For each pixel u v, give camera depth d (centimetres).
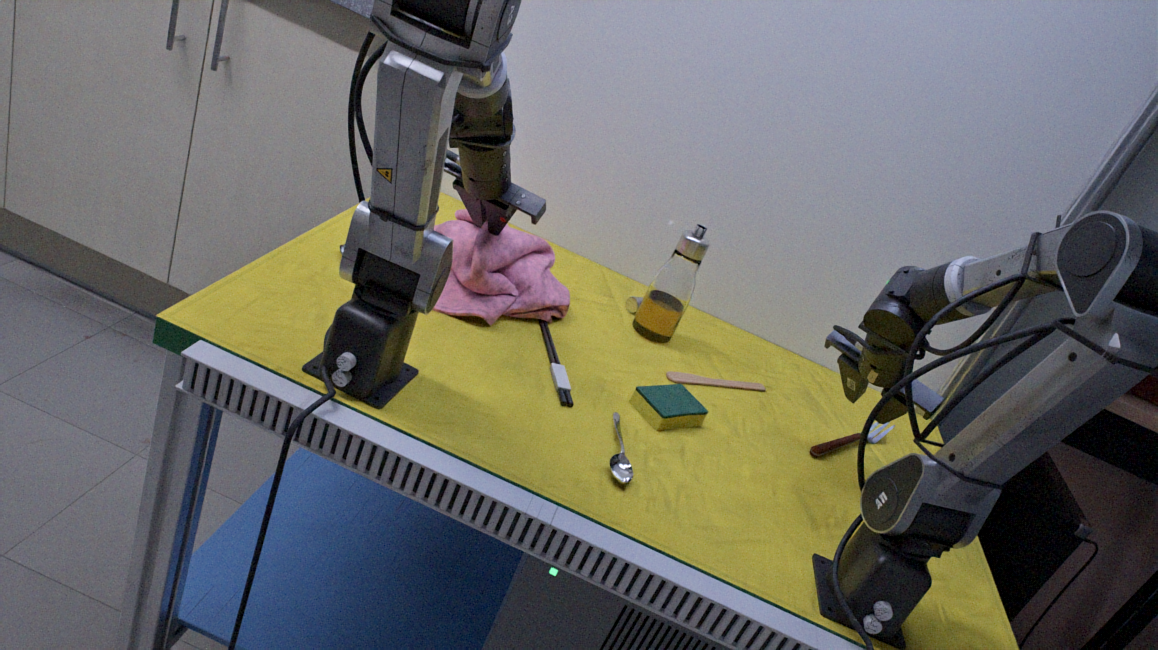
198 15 156.0
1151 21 106.5
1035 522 176.6
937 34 112.0
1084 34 108.6
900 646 80.1
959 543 78.4
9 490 141.3
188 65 160.4
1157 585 170.9
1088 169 114.8
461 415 85.8
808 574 85.1
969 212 120.2
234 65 158.4
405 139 64.9
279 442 175.4
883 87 116.0
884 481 78.1
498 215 101.1
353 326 78.5
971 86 113.7
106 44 162.2
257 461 168.4
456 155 97.5
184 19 156.8
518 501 78.1
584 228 133.4
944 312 70.1
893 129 117.9
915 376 70.2
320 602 116.7
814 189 123.5
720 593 77.9
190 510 96.1
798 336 133.1
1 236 194.3
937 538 78.0
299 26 152.7
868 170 120.8
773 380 122.4
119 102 166.7
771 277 130.2
